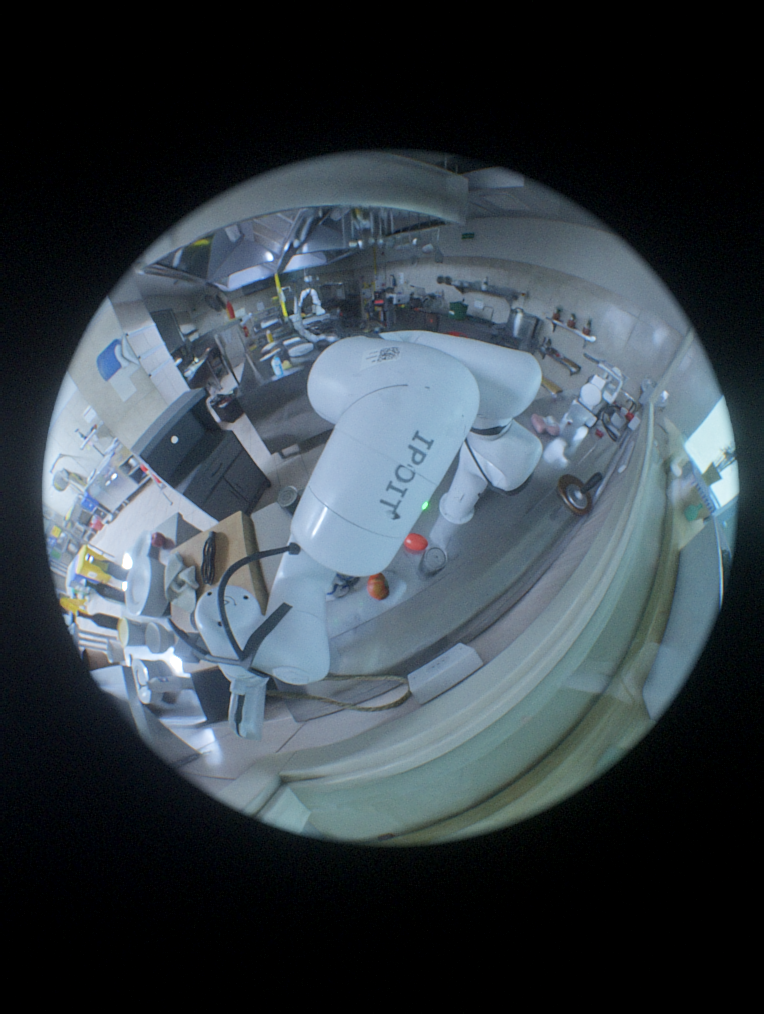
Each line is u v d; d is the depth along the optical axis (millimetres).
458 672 231
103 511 1355
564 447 863
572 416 1050
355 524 112
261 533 640
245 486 1484
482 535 626
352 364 114
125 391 739
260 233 731
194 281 736
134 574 394
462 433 117
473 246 1655
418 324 3248
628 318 730
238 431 2405
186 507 1725
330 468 112
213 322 3701
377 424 101
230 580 498
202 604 132
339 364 120
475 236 1445
